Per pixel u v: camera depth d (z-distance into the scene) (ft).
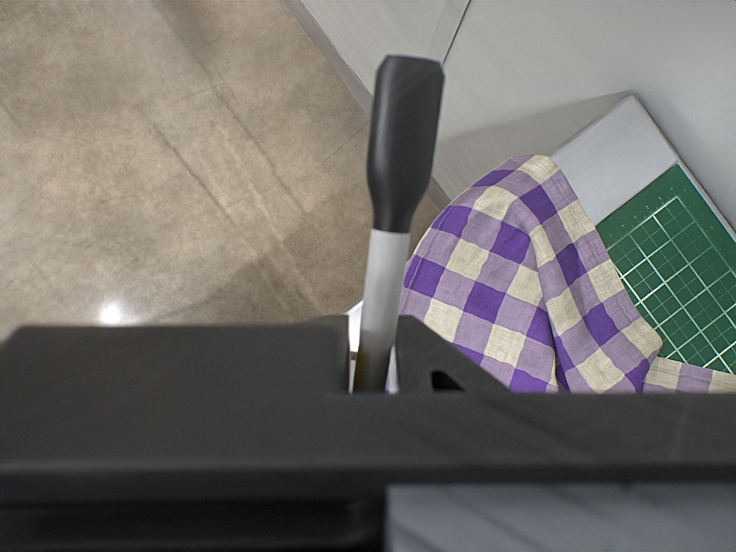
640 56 1.286
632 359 1.275
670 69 1.232
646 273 1.341
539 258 1.266
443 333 1.321
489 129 2.363
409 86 0.238
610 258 1.337
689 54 1.158
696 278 1.347
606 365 1.264
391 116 0.240
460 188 3.379
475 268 1.329
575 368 1.263
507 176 1.365
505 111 2.108
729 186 1.316
